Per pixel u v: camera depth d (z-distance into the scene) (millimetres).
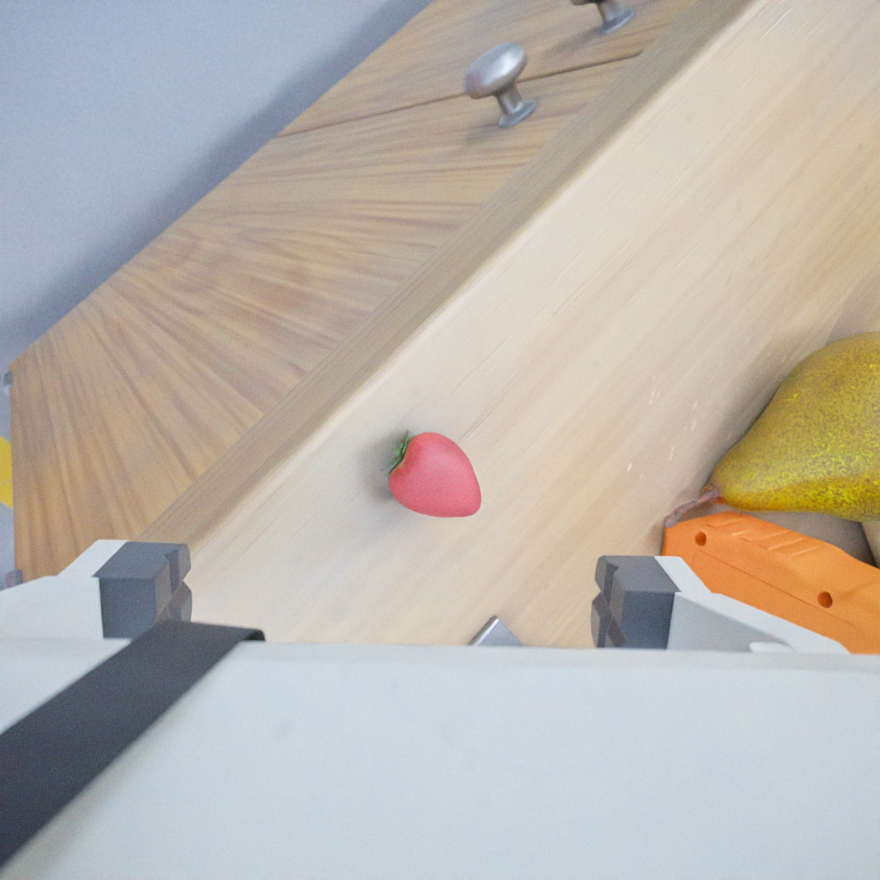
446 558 236
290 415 216
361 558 219
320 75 916
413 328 211
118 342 527
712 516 289
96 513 318
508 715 66
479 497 206
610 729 65
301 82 906
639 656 79
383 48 818
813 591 236
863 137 291
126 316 576
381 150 491
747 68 247
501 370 227
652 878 50
